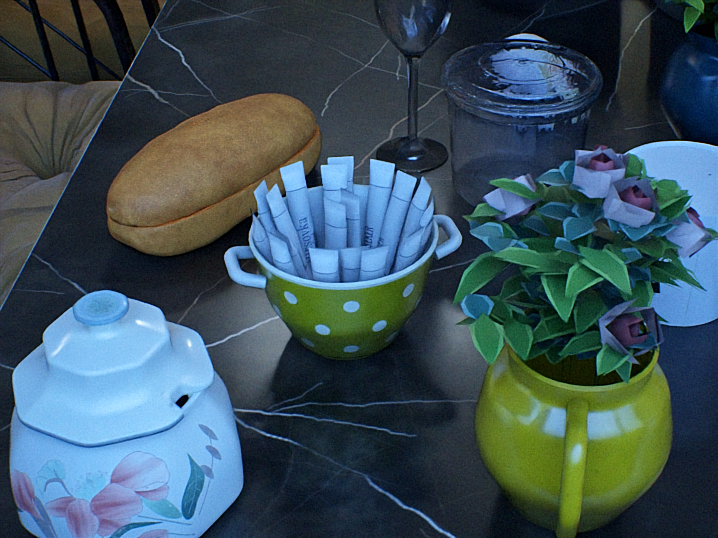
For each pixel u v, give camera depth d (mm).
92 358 573
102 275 825
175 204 816
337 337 712
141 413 576
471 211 886
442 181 923
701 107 899
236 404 711
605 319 514
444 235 859
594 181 525
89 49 1832
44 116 1604
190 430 594
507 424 583
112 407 575
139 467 579
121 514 582
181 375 596
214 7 1223
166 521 591
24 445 591
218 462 608
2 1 1905
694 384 718
